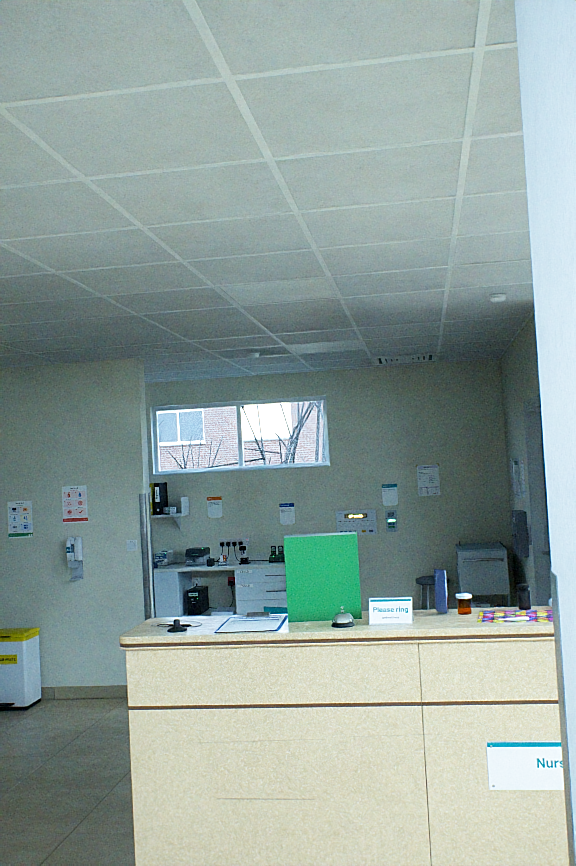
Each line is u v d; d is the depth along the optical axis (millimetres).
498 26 2029
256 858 3135
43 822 4667
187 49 2059
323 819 3106
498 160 2942
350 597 3331
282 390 9057
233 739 3161
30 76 2153
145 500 7270
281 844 3124
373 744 3089
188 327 5950
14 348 6444
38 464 7391
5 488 7426
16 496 7410
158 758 3199
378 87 2323
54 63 2093
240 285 4678
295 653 3139
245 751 3153
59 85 2211
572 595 884
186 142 2635
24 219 3318
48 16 1880
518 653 3027
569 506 870
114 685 7231
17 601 7379
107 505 7292
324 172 2969
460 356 8452
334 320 5983
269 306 5345
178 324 5811
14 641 7013
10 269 4079
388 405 8895
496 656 3038
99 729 6347
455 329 6691
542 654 3016
